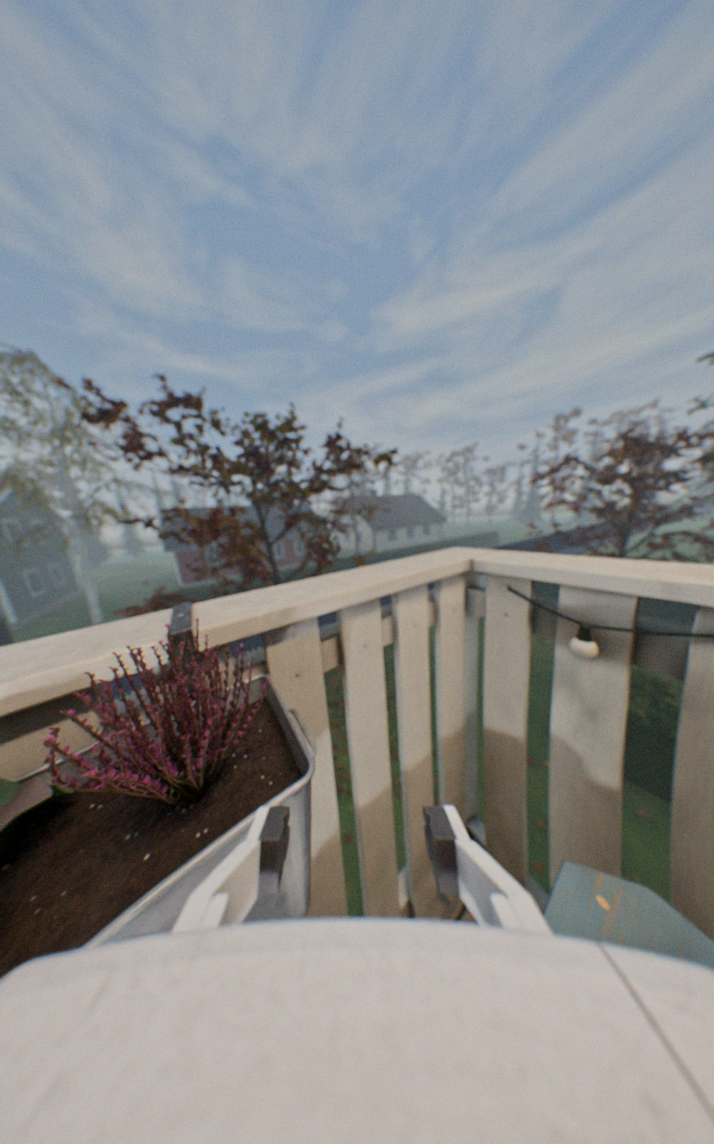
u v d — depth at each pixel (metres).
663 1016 0.071
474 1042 0.064
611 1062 0.065
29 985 0.077
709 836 0.435
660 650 0.436
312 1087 0.060
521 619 0.577
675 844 0.466
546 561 0.535
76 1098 0.063
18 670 0.271
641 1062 0.066
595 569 0.455
